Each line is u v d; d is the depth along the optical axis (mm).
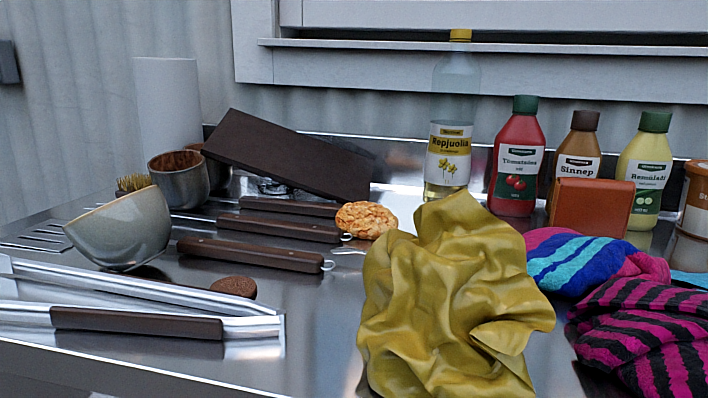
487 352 297
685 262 573
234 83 918
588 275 463
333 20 840
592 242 512
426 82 801
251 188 821
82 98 1016
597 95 741
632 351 344
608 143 782
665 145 634
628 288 415
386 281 362
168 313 391
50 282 478
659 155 634
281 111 928
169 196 657
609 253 478
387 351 323
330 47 798
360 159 800
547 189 777
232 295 423
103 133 1050
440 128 695
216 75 939
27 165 1127
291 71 856
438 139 703
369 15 822
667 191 732
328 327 413
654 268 474
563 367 370
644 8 718
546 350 391
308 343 390
